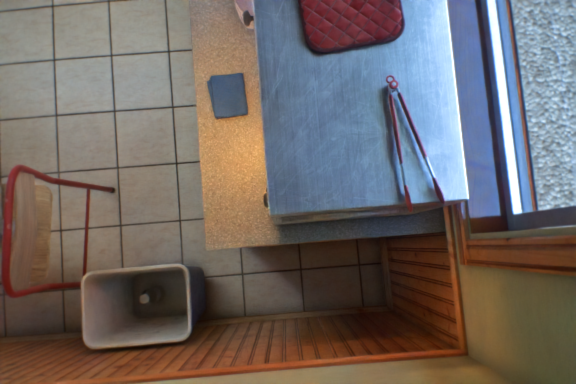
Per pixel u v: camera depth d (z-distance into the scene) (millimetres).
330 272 2260
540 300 894
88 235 2275
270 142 965
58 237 2274
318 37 972
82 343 1988
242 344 1683
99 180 2297
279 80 976
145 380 1282
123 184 2296
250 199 1377
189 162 2307
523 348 975
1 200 1832
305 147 964
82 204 2287
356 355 1383
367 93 974
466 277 1255
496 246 1039
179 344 1778
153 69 2345
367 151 964
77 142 2313
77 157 2307
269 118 969
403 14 979
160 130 2319
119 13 2369
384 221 1372
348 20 975
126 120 2323
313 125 968
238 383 1193
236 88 1394
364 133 967
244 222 1371
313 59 980
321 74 977
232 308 2246
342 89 975
